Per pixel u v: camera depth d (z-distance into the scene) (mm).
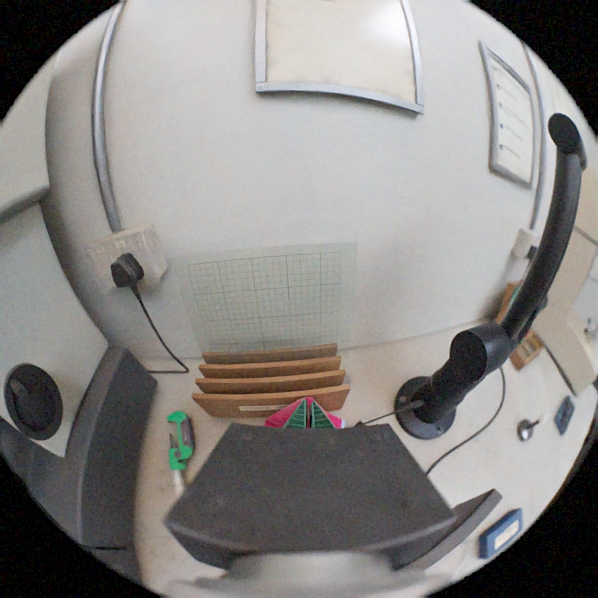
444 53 94
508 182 232
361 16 75
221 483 55
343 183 252
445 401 233
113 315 349
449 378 223
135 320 364
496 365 159
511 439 169
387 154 226
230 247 295
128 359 281
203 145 202
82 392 176
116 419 201
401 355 432
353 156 229
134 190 216
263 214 270
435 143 210
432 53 103
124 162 186
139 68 98
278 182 245
